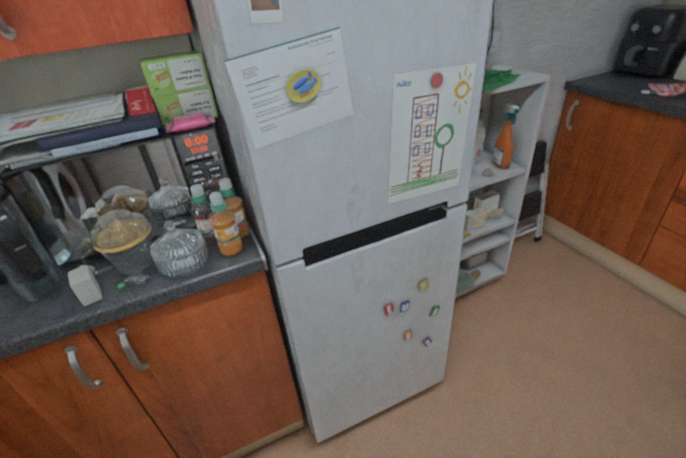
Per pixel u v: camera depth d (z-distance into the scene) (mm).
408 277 1087
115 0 764
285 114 698
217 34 641
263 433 1283
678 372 1529
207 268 871
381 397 1365
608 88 1721
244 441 1260
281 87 671
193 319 923
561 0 1613
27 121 829
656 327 1716
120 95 963
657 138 1592
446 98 831
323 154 774
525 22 1593
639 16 1741
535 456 1319
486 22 779
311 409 1216
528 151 1605
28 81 1008
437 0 712
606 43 1854
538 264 2124
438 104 830
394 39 715
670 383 1494
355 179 838
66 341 811
